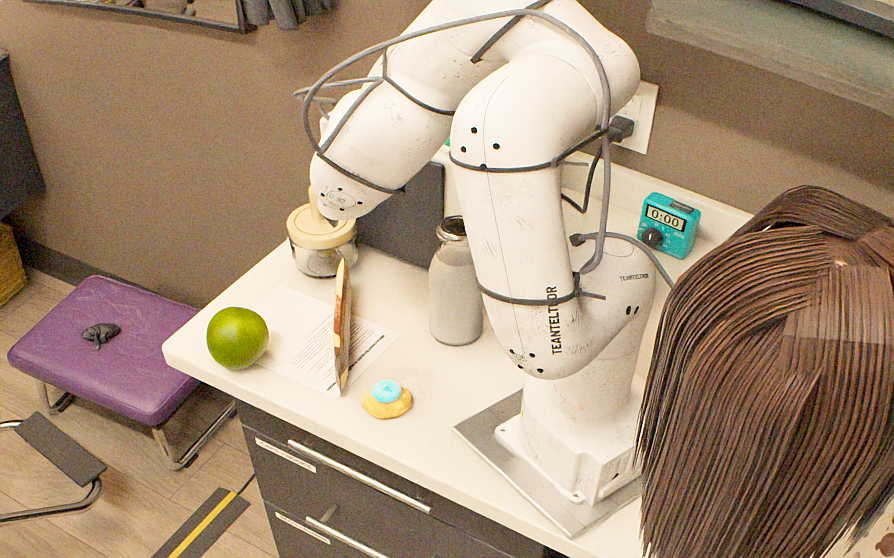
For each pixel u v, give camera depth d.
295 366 1.091
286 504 1.433
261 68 1.400
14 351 1.848
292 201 1.638
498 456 1.018
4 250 2.142
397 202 1.094
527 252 0.669
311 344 1.110
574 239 0.805
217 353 1.044
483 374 1.093
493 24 0.632
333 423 1.048
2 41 1.628
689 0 0.843
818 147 1.055
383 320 1.135
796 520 0.668
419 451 1.030
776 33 0.826
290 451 1.287
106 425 2.047
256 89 1.446
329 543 1.462
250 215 1.730
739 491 0.638
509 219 0.649
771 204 0.601
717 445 0.624
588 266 0.713
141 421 1.788
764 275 0.550
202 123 1.578
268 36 1.334
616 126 1.149
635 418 0.956
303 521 1.451
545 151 0.611
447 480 1.011
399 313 1.143
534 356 0.754
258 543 1.895
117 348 1.844
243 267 1.880
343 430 1.043
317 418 1.051
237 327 1.029
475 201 0.652
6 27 1.584
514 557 1.201
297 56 1.344
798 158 1.083
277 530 1.532
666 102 1.115
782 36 0.826
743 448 0.604
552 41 0.628
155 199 1.839
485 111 0.597
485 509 1.010
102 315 1.894
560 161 0.615
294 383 1.078
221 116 1.540
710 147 1.138
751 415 0.577
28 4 1.497
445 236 0.973
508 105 0.593
